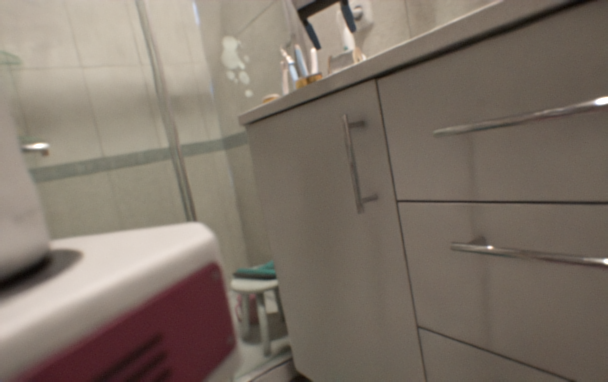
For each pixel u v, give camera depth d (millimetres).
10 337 114
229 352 202
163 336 163
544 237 444
